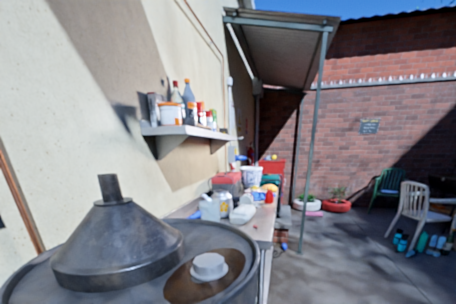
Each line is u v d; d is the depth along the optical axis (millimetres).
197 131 1120
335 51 4249
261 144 4969
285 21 2010
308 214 4463
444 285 2187
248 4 2909
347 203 4611
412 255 2793
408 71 4137
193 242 640
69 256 432
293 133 4745
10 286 437
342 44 4187
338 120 4478
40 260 545
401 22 3904
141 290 426
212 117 1823
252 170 2103
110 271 412
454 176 3694
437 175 3672
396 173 4449
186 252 579
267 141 4918
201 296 405
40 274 489
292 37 2377
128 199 501
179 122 1043
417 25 3876
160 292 419
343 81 4402
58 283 448
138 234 464
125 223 460
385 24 3957
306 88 4232
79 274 406
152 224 504
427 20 3826
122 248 437
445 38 3865
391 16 4589
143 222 487
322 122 4551
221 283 443
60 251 459
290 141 4819
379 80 4155
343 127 4507
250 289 473
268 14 2017
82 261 420
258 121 4624
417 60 4052
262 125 4813
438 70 4045
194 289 425
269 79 4046
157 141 1159
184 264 518
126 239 447
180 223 811
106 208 460
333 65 4338
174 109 1004
